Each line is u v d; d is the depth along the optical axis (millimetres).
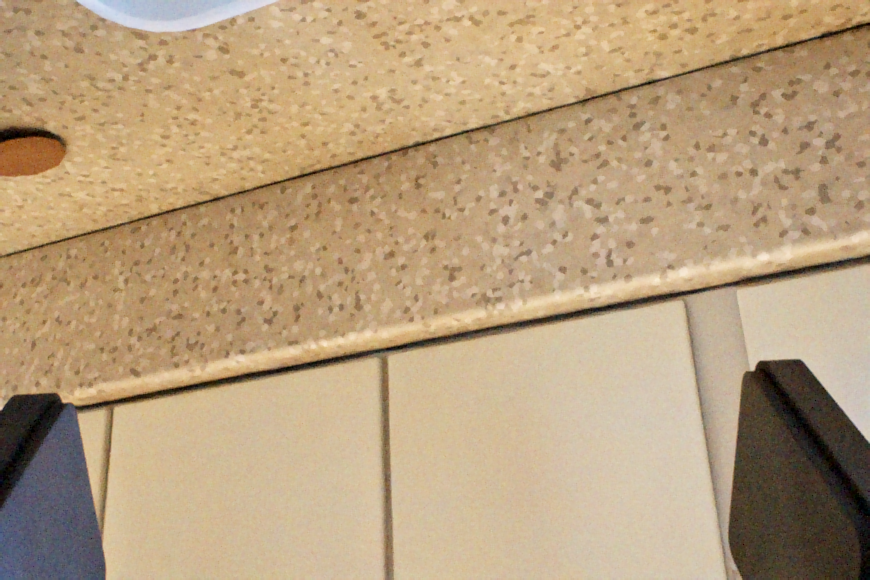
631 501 250
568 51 266
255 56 261
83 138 294
